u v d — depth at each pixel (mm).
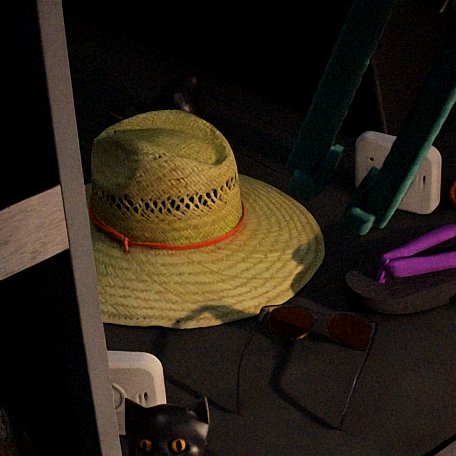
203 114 1796
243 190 1613
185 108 1713
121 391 1221
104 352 910
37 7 752
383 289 1405
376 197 1062
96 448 954
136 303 1428
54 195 819
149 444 1072
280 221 1559
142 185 1443
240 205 1516
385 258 1406
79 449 984
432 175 1552
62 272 872
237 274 1456
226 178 1464
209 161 1467
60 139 805
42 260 834
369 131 1590
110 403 936
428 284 1408
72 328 897
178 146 1465
